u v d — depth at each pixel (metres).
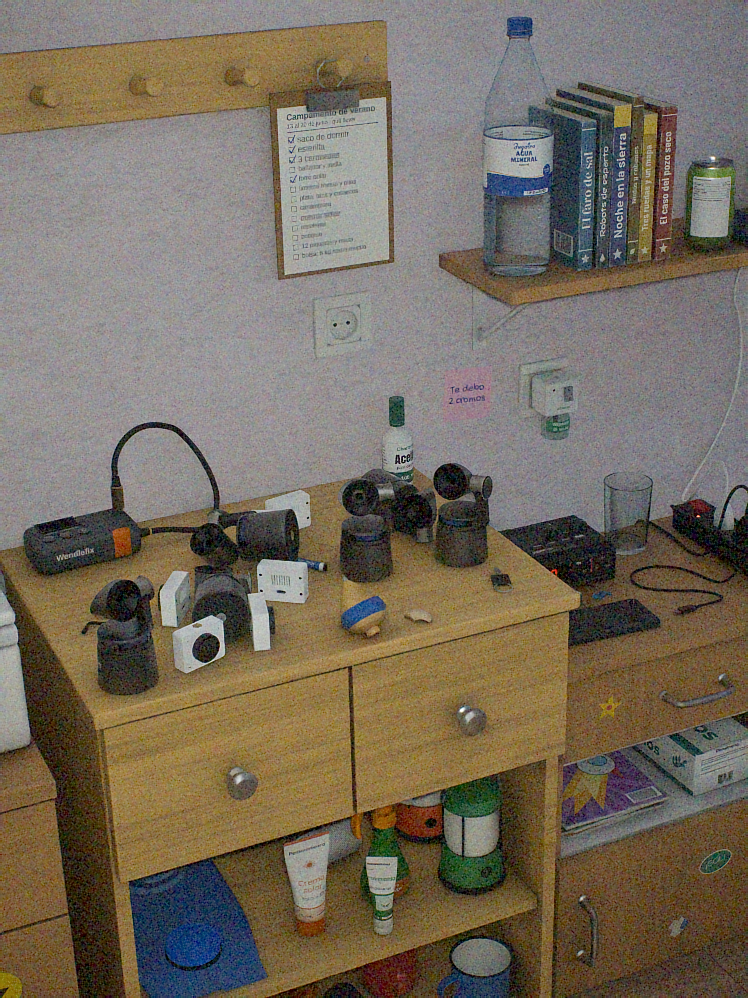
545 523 2.350
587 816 2.284
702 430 2.524
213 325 2.103
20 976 1.776
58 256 1.980
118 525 2.028
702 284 2.421
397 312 2.214
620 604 2.222
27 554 2.026
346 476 2.274
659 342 2.426
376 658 1.831
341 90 2.015
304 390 2.195
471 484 1.967
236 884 2.175
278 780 1.844
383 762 1.901
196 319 2.089
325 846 2.052
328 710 1.838
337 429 2.240
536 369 2.334
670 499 2.548
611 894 2.284
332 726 1.849
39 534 2.008
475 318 2.266
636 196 2.093
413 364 2.255
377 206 2.096
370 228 2.103
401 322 2.222
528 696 1.961
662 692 2.180
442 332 2.256
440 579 1.969
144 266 2.033
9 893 1.730
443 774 1.948
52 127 1.904
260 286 2.111
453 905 2.125
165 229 2.027
